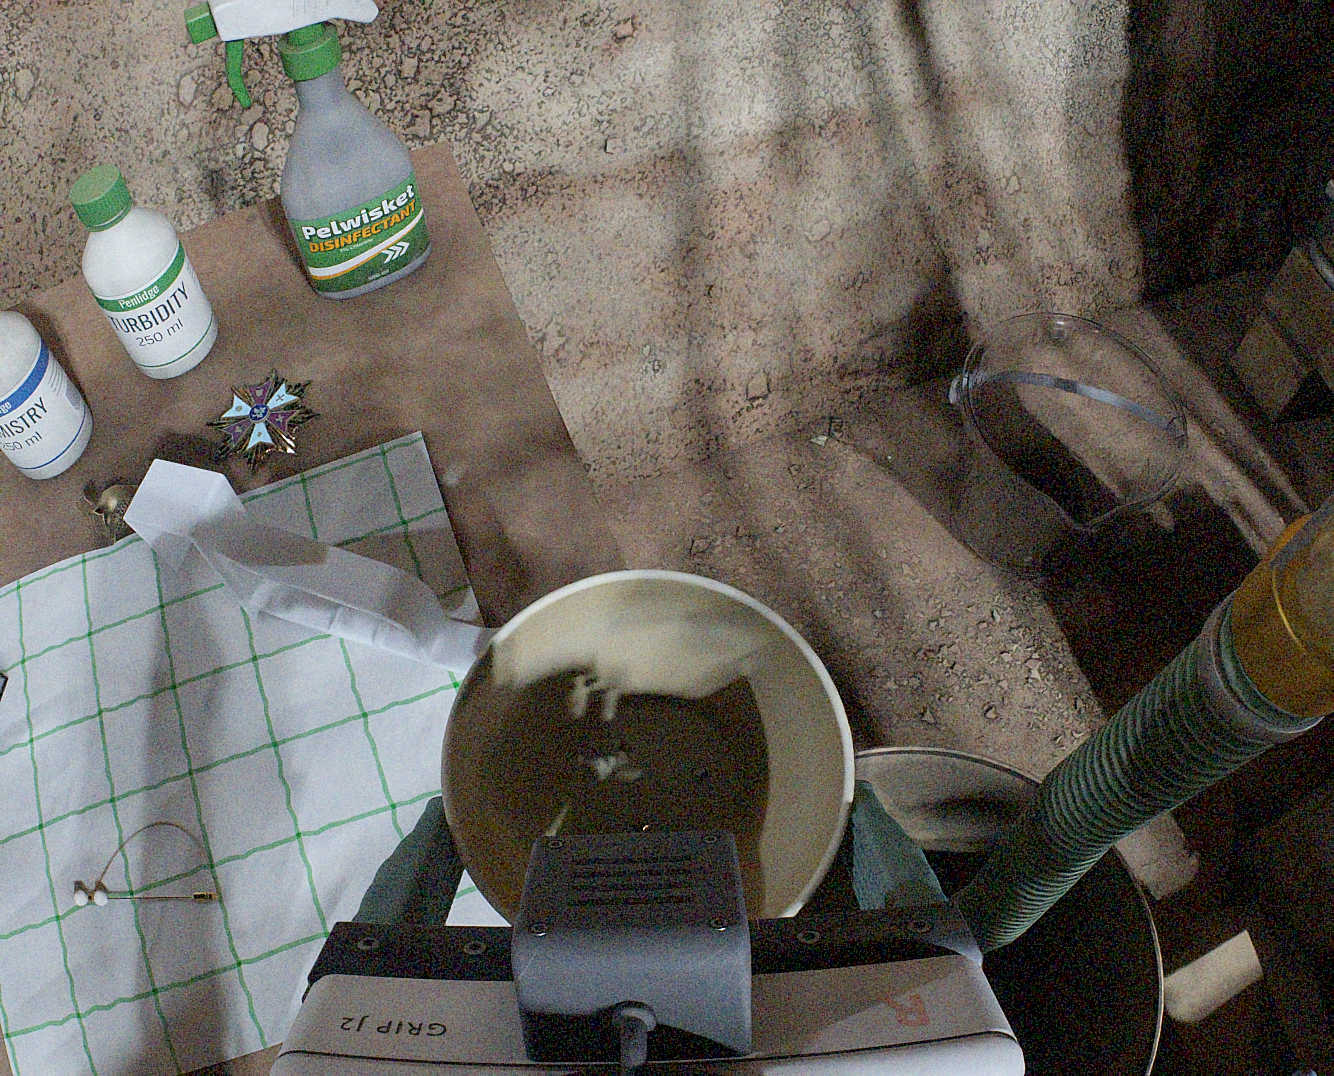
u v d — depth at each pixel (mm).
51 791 433
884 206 1406
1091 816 492
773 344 1407
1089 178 1509
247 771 446
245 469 533
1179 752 397
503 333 582
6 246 1010
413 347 577
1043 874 580
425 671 474
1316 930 990
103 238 476
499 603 495
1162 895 1127
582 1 1095
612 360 1352
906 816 1051
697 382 1389
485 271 607
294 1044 126
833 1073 122
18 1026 368
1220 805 1185
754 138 1277
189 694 464
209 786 441
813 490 1426
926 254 1459
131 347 536
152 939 399
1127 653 1300
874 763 920
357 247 561
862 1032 129
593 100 1171
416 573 501
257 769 446
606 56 1150
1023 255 1510
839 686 1280
